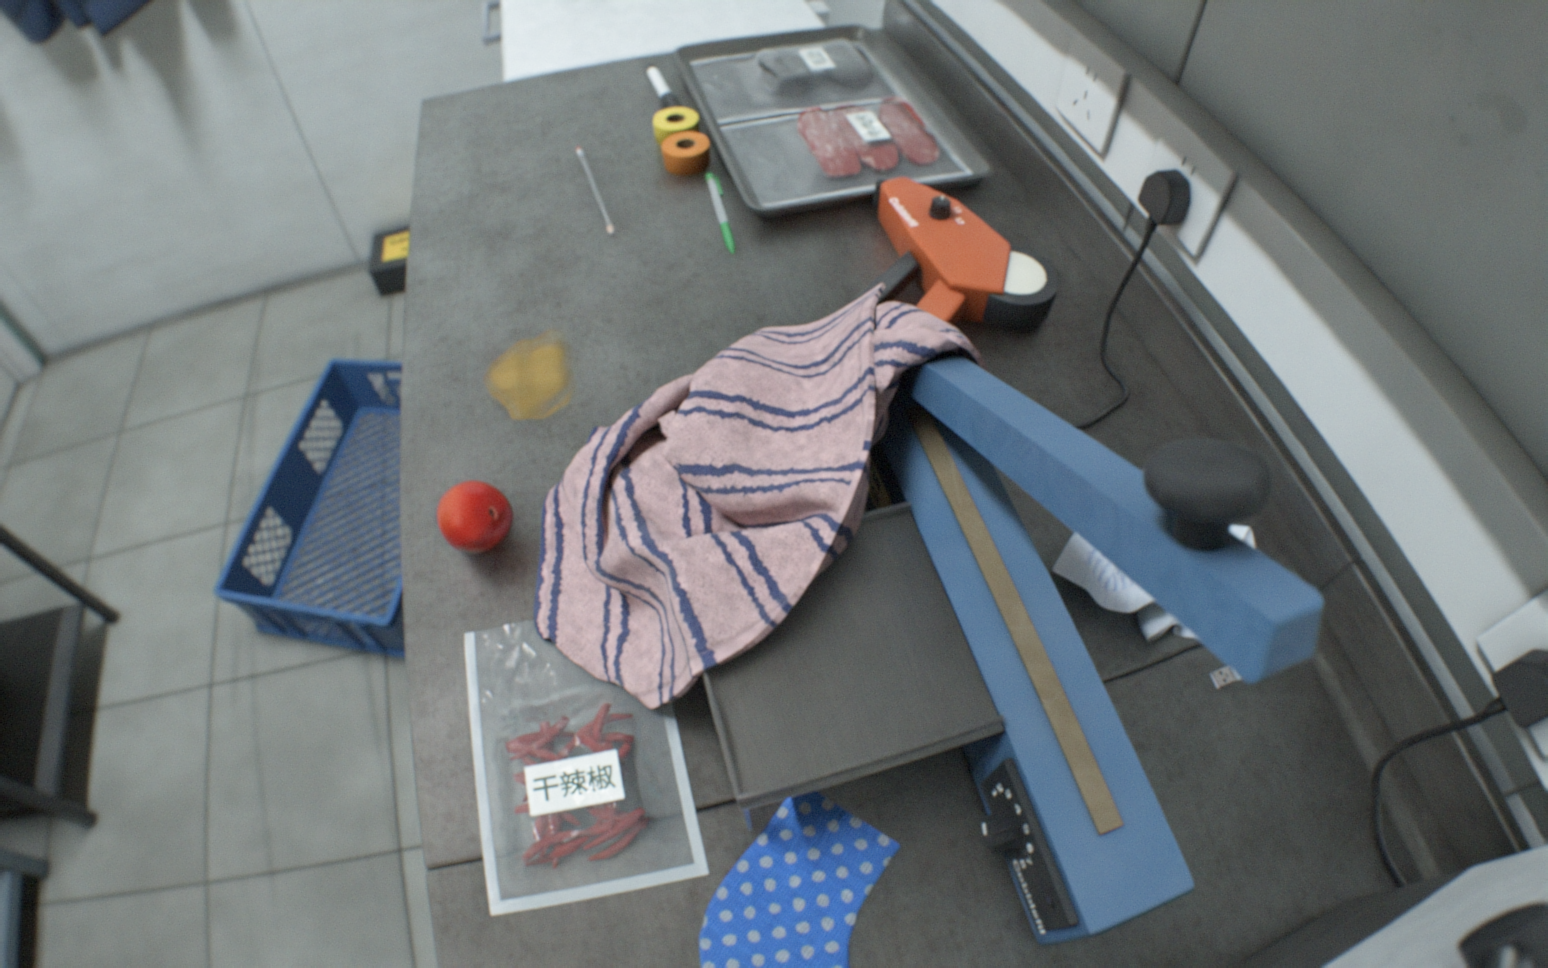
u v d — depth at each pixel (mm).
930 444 546
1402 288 450
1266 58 505
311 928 1124
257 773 1272
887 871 462
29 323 1790
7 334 1729
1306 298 495
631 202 839
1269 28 492
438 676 530
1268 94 515
